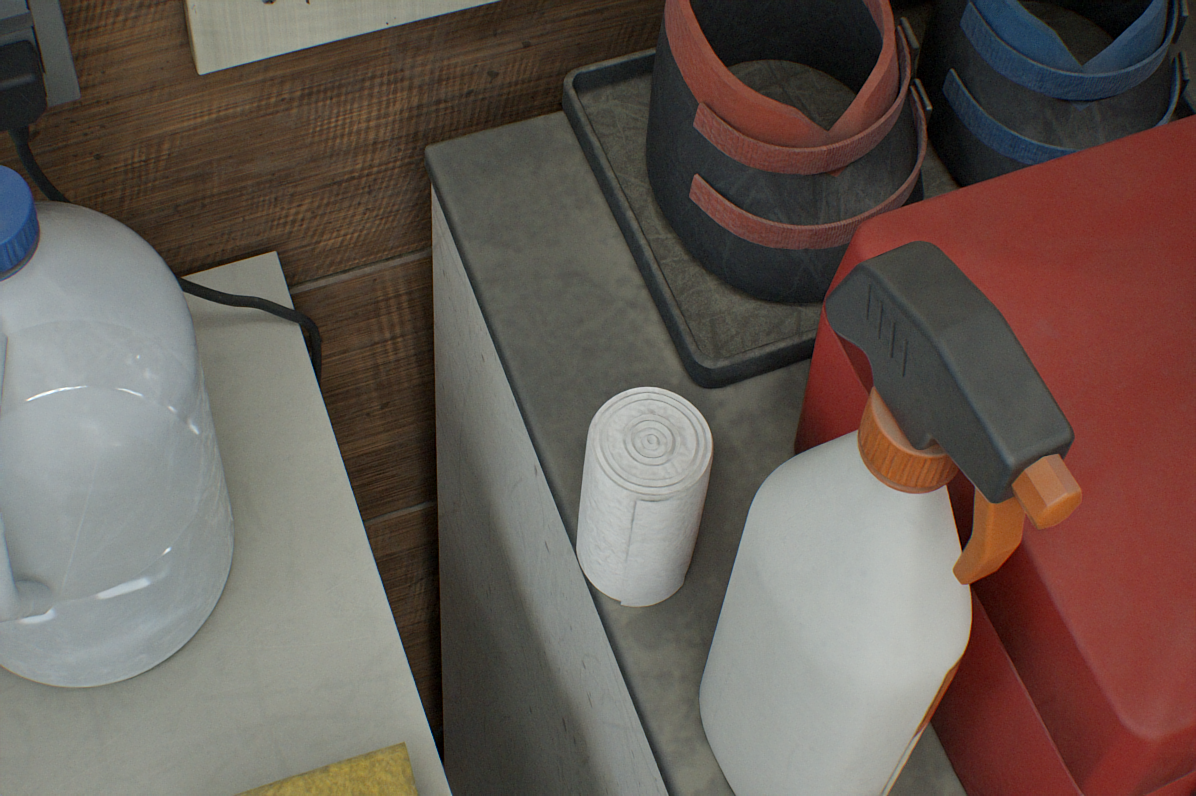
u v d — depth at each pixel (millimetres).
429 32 933
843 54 911
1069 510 487
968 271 700
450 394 1044
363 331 1117
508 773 1206
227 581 900
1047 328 687
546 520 869
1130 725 601
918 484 548
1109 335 687
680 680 770
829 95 919
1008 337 502
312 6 858
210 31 845
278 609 894
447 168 914
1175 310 696
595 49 991
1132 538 639
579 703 905
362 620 893
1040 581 632
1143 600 626
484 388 938
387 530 1320
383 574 1371
